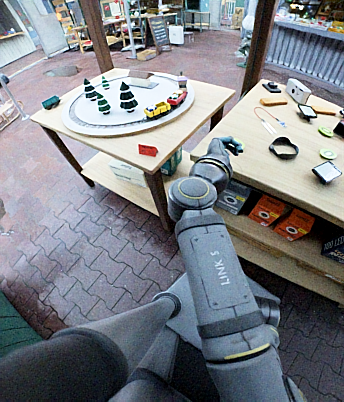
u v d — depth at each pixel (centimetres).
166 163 112.6
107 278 110.5
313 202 39.5
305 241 71.4
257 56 61.0
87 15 70.8
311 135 51.8
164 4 413.6
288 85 63.9
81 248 121.5
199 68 267.5
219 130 53.3
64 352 5.7
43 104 80.0
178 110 73.1
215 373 12.1
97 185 149.3
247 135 51.9
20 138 194.8
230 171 30.1
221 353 13.1
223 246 20.3
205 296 17.1
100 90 87.7
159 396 14.7
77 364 5.4
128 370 7.9
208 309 16.2
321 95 225.2
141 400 12.8
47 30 357.3
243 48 244.1
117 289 106.9
